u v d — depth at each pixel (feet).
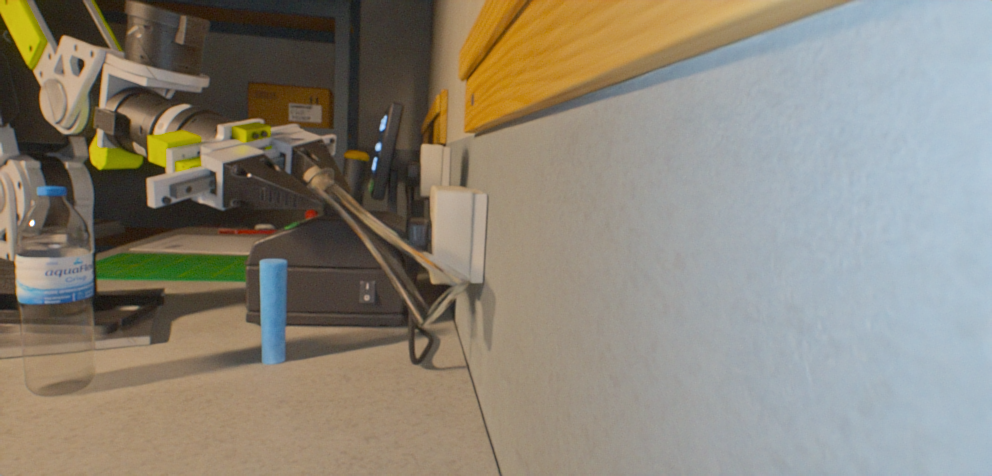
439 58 4.306
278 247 2.097
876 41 0.283
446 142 3.269
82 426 1.327
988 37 0.228
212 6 4.707
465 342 1.994
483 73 1.451
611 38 0.540
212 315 2.259
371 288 2.156
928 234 0.251
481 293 1.638
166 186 1.223
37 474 1.128
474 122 1.608
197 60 1.537
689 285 0.458
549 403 0.867
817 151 0.320
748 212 0.383
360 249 2.136
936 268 0.247
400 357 1.905
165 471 1.164
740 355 0.386
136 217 5.951
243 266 3.190
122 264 3.064
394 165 6.345
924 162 0.254
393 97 6.229
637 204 0.565
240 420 1.400
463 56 1.710
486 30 1.218
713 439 0.416
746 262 0.383
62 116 1.571
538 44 0.845
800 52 0.337
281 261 1.763
